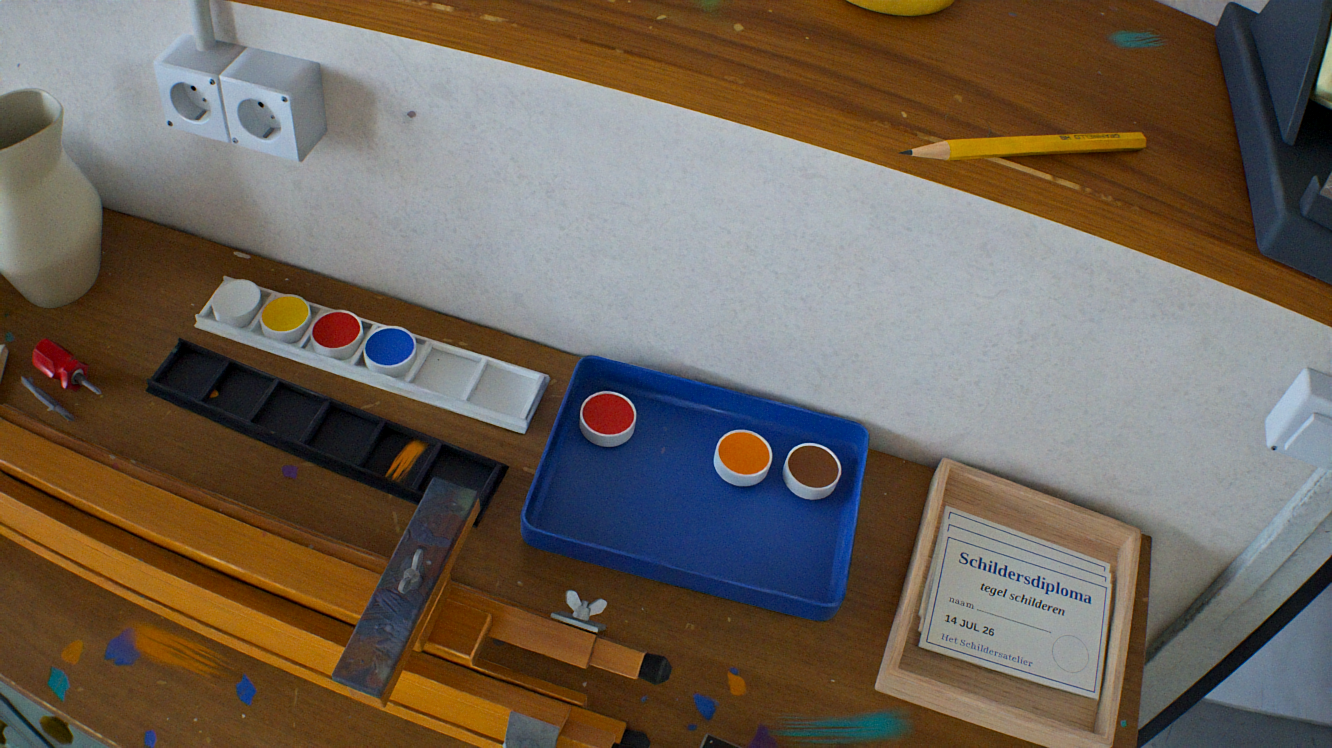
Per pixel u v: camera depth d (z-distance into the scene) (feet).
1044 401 2.582
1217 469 2.550
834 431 2.855
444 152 2.593
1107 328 2.347
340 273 3.074
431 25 1.471
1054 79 1.496
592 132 2.409
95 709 2.181
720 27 1.469
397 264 2.964
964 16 1.576
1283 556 2.606
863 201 2.317
